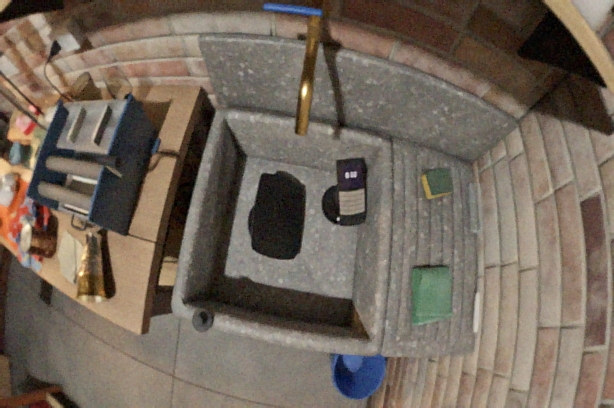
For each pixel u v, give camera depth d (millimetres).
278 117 658
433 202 613
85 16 377
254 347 1279
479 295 520
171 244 1189
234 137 755
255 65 519
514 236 457
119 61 551
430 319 524
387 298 550
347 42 449
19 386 958
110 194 443
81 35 415
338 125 661
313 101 603
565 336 229
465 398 492
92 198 390
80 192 425
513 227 465
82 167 434
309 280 763
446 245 583
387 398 982
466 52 368
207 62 522
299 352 1278
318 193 838
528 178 419
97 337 1222
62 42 388
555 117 311
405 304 544
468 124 515
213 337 1284
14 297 1193
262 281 759
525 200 425
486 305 524
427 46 400
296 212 759
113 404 1105
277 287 756
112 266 501
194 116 637
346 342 515
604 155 170
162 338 1262
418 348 520
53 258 493
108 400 1108
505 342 412
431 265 569
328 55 460
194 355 1250
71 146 481
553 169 328
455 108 485
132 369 1191
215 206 698
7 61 404
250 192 833
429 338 520
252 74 547
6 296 1178
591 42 67
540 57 232
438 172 602
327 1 362
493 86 408
